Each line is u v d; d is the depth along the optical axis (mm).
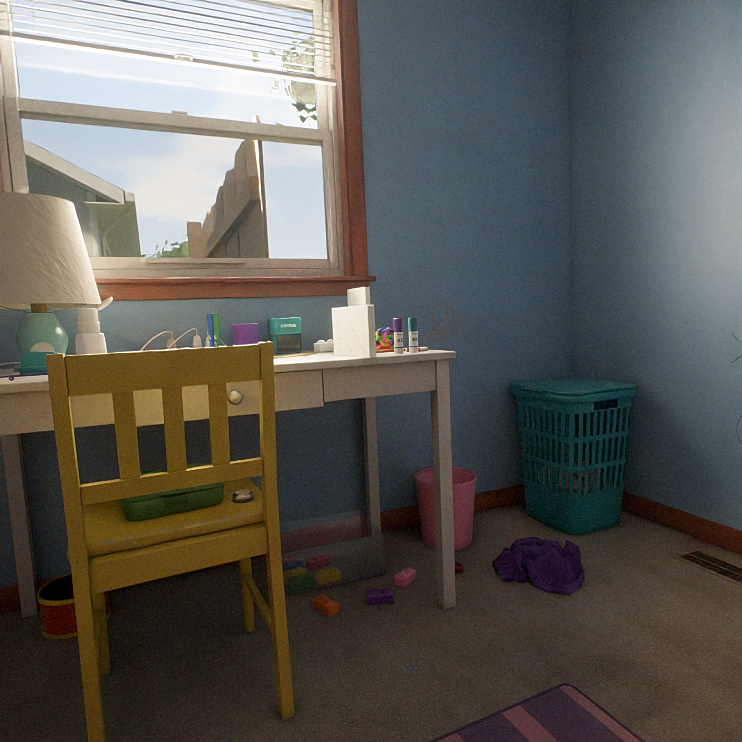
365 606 1528
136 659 1327
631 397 1966
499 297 2201
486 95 2102
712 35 1702
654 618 1406
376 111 1925
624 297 2096
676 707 1089
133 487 963
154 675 1263
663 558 1741
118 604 1600
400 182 1984
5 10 1556
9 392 1033
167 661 1314
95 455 1648
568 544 1658
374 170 1940
